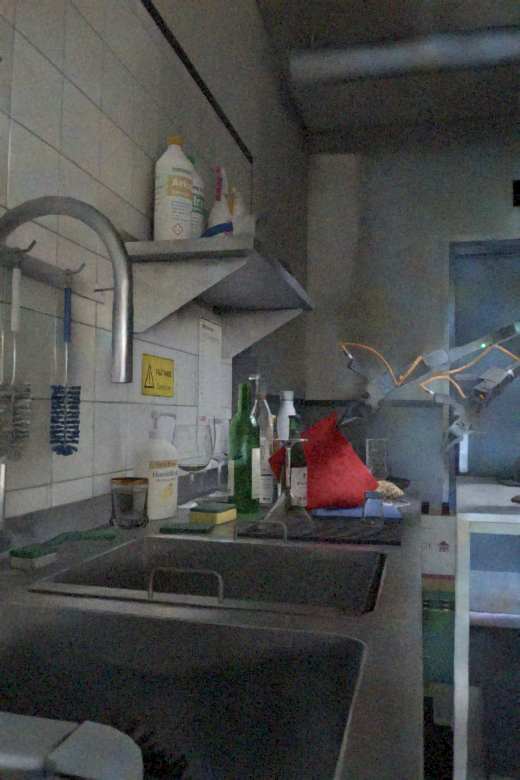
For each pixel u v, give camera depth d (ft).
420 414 11.678
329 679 2.177
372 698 1.673
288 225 10.562
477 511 4.470
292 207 10.891
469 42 8.409
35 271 3.540
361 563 3.513
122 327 2.494
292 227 10.895
